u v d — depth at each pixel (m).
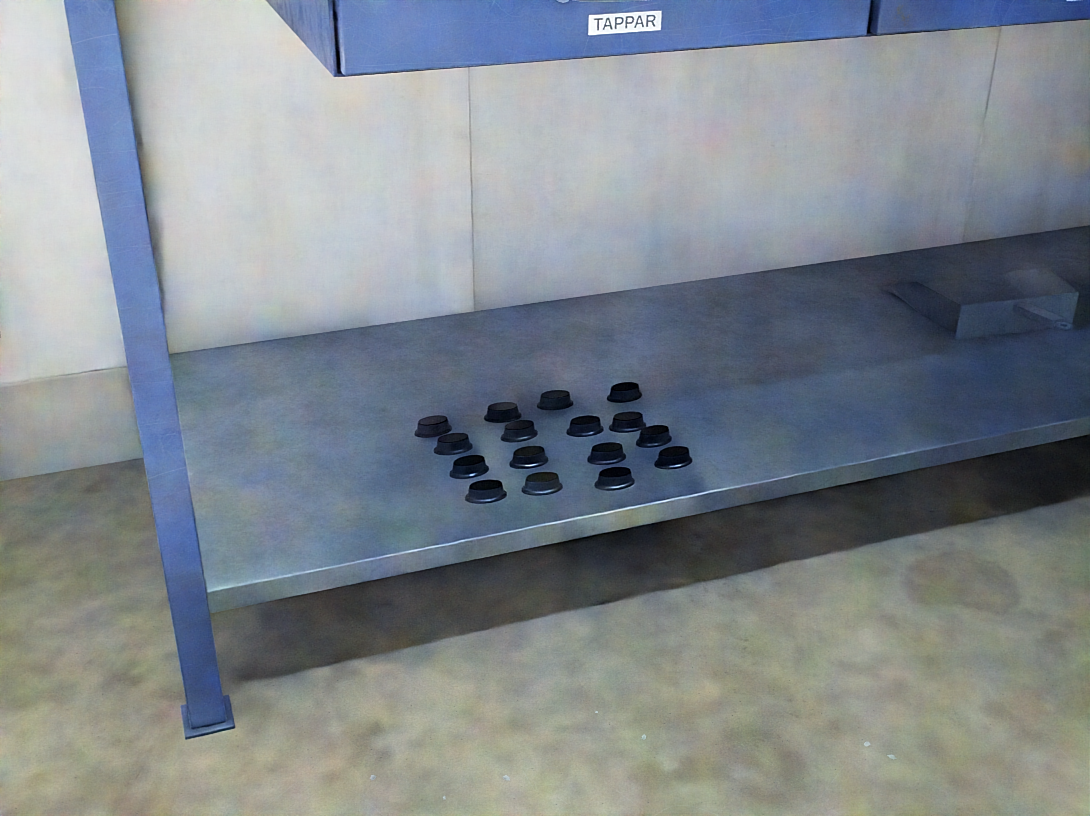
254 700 1.439
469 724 1.405
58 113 1.658
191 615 1.319
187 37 1.671
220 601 1.323
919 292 1.940
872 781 1.330
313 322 1.923
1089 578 1.658
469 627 1.561
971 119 2.179
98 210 1.733
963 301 2.006
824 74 2.036
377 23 1.091
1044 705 1.437
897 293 2.011
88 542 1.725
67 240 1.737
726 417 1.659
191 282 1.827
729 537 1.742
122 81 1.053
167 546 1.271
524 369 1.786
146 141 1.714
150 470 1.226
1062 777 1.336
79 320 1.795
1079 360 1.819
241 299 1.865
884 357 1.826
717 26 1.204
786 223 2.144
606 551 1.710
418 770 1.341
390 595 1.619
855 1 1.244
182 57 1.680
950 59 2.107
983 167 2.236
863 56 2.046
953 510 1.806
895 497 1.837
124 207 1.101
